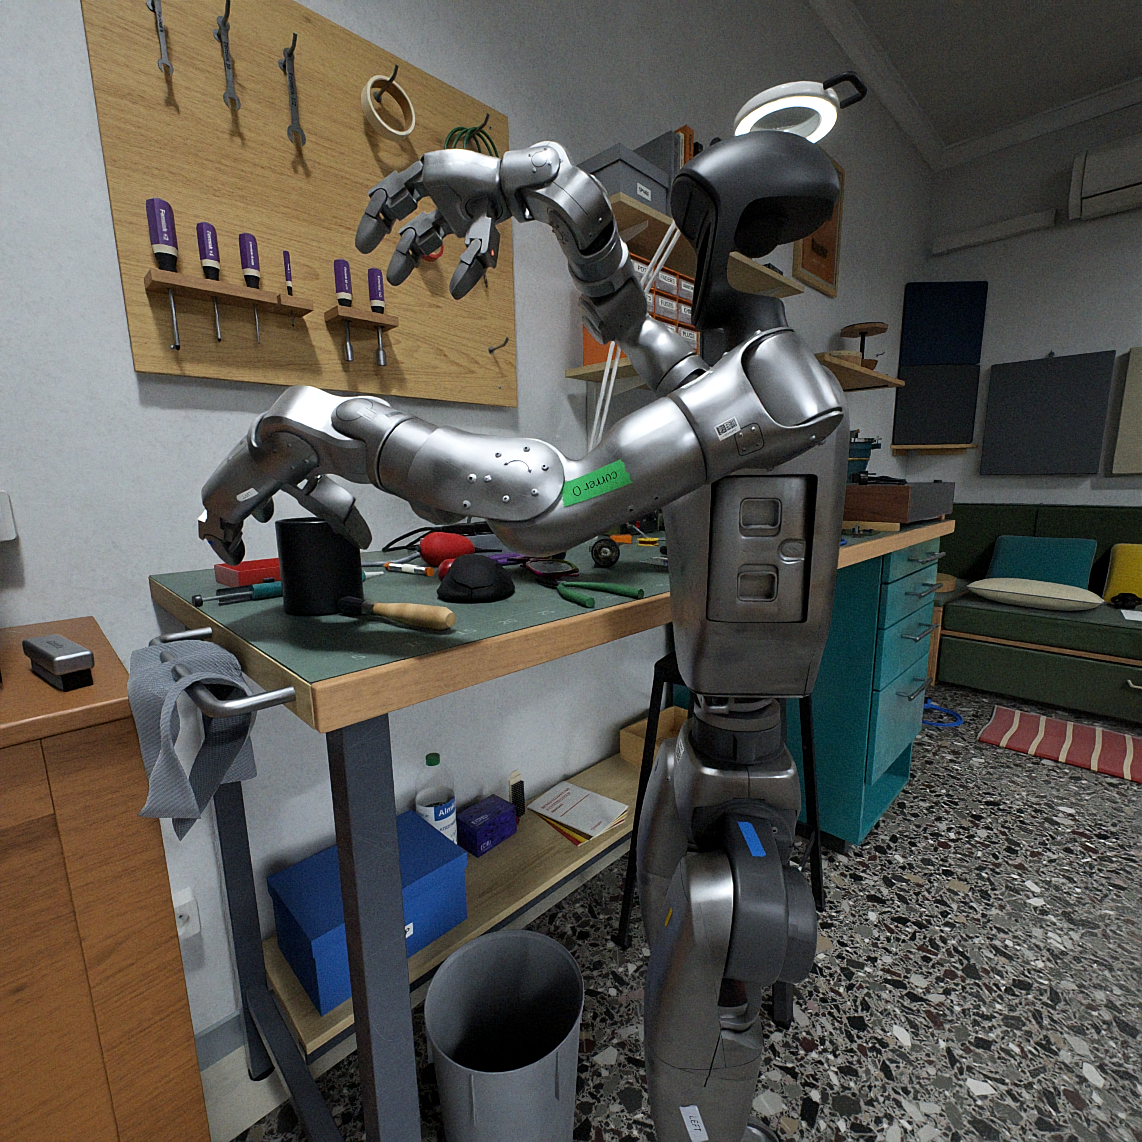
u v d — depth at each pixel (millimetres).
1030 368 2988
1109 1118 914
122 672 573
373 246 565
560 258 1385
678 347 646
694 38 1642
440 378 1161
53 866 500
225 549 519
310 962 888
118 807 522
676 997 462
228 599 657
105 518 836
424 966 978
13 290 744
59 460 794
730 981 495
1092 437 2854
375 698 419
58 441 791
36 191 748
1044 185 2896
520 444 371
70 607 820
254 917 951
